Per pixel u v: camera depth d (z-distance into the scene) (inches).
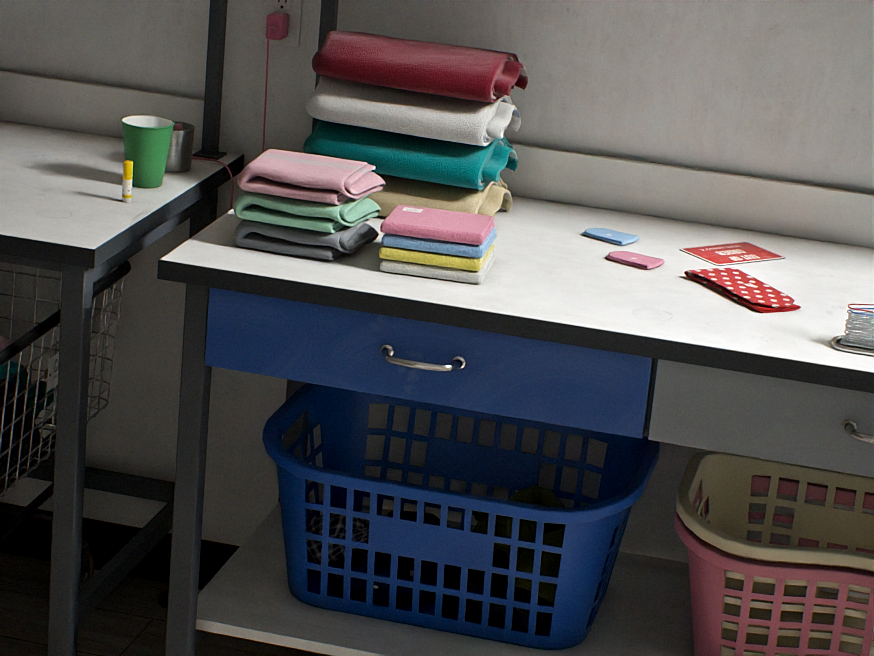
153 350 163.84
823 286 138.06
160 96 157.06
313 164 135.76
